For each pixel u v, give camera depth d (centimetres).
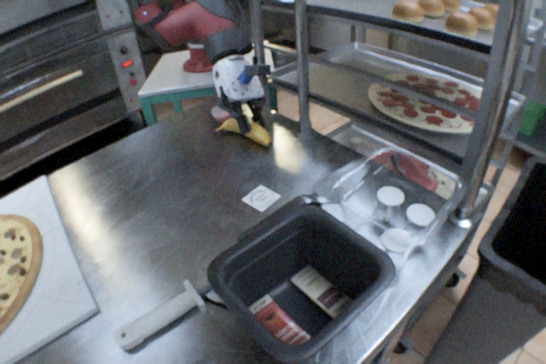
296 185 62.7
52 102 164.0
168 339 40.0
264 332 30.5
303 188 61.9
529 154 208.7
